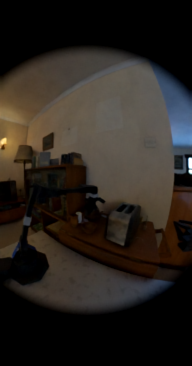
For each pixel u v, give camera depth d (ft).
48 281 0.772
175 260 1.673
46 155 3.486
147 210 2.145
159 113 1.728
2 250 1.066
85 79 2.761
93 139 2.960
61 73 2.369
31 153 4.753
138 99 1.967
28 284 0.652
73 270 1.016
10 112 4.181
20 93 2.960
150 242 1.198
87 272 0.990
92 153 3.019
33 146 5.613
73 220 1.847
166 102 3.247
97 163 2.939
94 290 0.700
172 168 1.741
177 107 3.266
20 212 5.216
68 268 1.046
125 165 2.445
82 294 0.645
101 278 0.879
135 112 2.097
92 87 2.778
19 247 0.902
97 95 2.703
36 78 2.373
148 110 1.880
